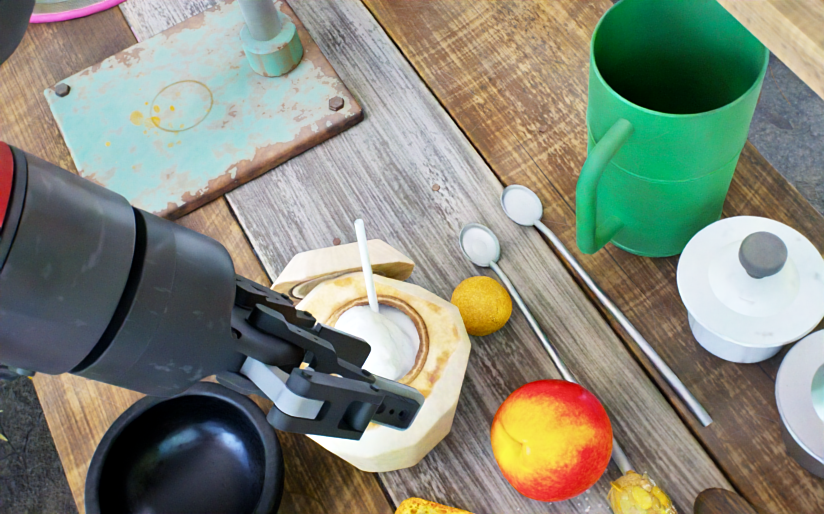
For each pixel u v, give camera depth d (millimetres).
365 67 819
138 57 839
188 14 881
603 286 684
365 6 868
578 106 768
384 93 802
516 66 798
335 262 616
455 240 720
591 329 668
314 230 741
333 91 789
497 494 618
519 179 740
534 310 681
